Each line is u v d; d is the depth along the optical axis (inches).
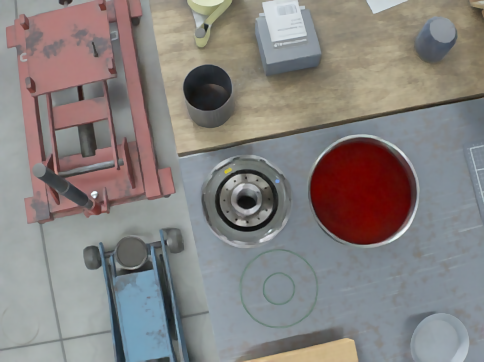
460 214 52.48
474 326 50.69
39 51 81.73
